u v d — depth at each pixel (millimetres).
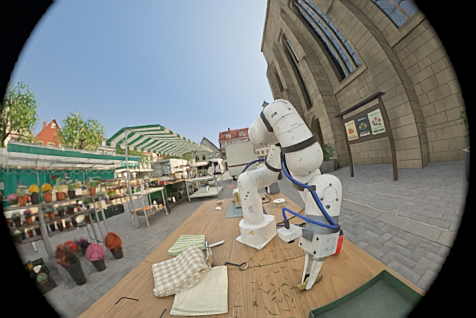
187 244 412
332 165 4854
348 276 143
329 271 185
